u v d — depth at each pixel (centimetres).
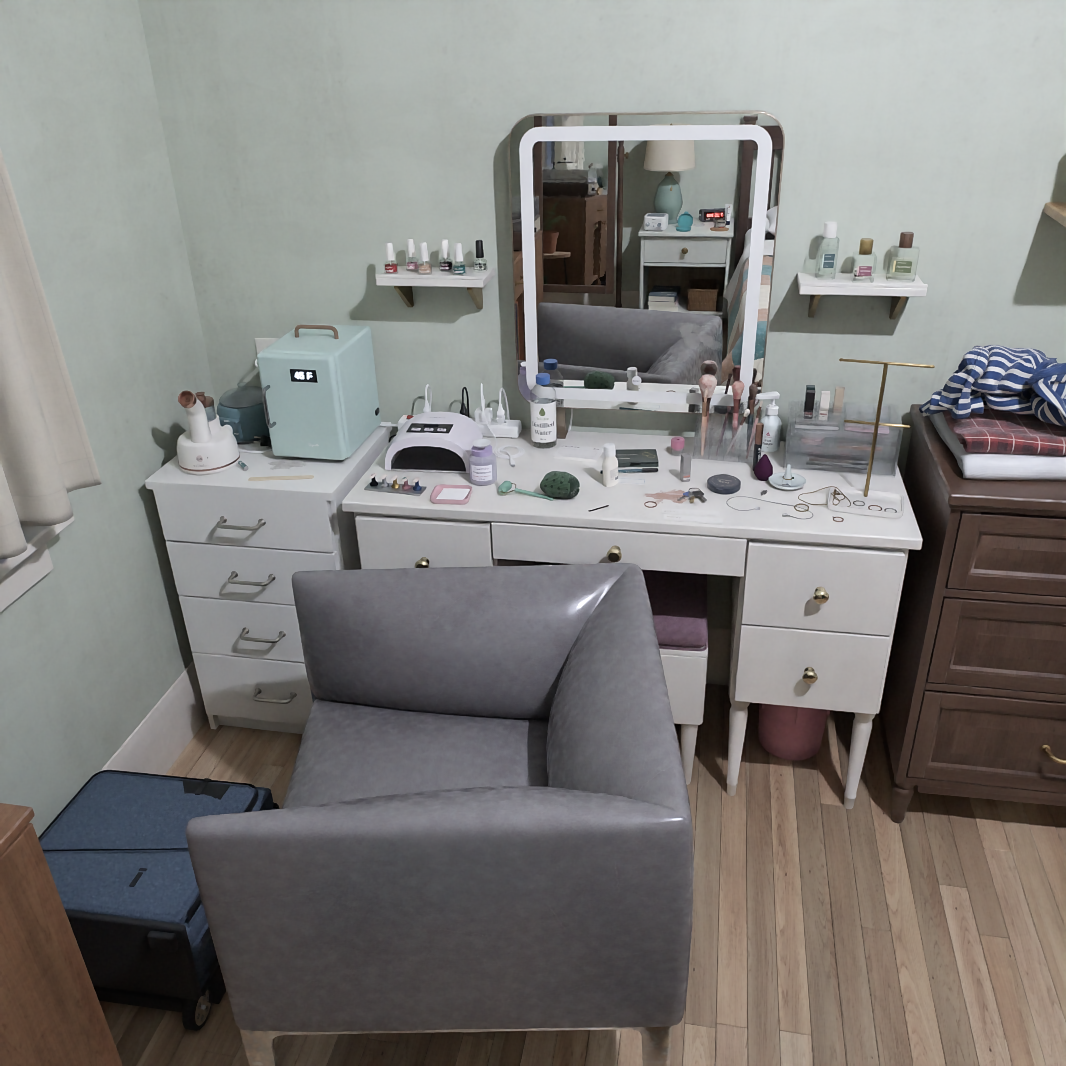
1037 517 179.3
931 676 199.5
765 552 194.0
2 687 185.5
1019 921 196.7
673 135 198.8
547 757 163.2
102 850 187.2
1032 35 184.3
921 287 198.0
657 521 195.8
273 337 245.6
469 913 134.1
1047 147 192.7
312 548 220.2
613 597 178.5
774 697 210.3
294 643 234.9
